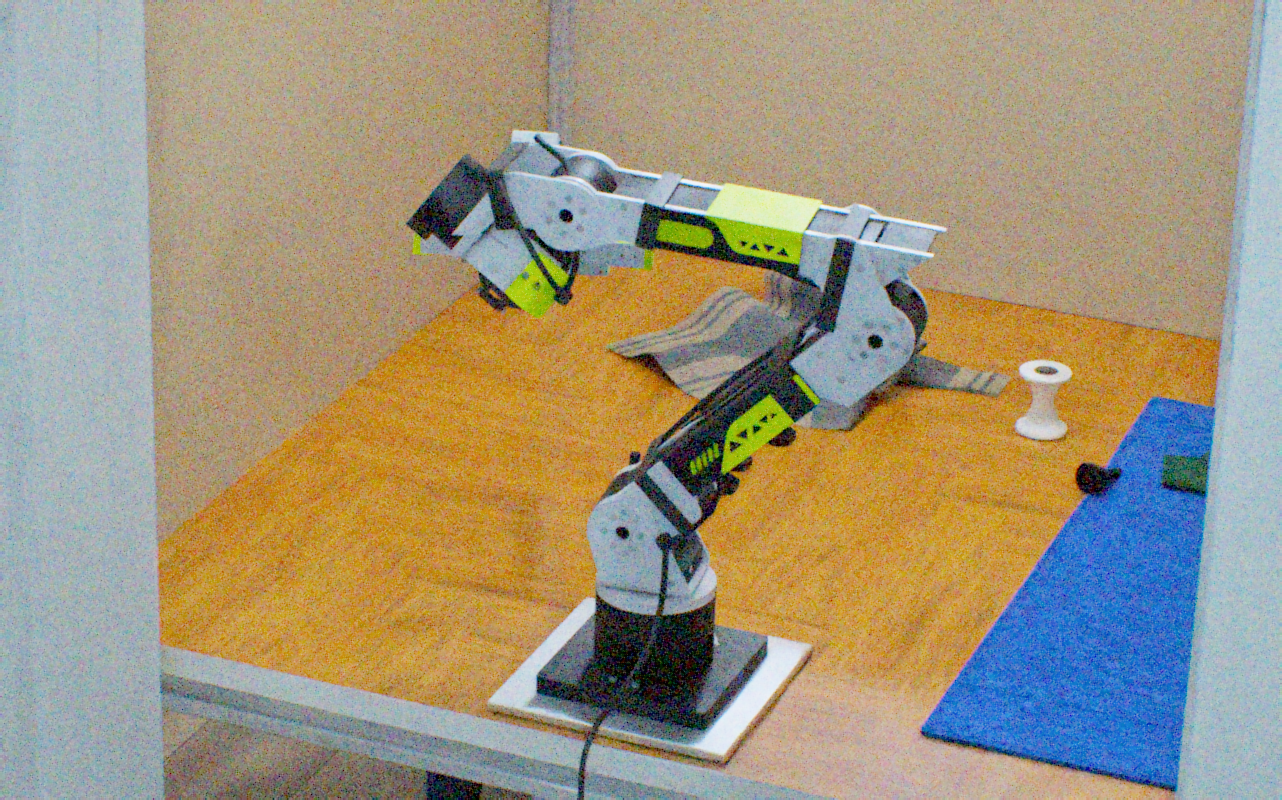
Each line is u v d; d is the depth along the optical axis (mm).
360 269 3419
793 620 3043
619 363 3514
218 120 3099
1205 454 3349
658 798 2865
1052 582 3110
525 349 3538
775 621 3041
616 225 2760
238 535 3157
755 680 2928
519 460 3310
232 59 3102
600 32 3741
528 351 3534
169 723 4676
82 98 2357
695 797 2841
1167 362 3554
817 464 3320
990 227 3655
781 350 2807
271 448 3311
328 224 3337
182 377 3123
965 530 3206
